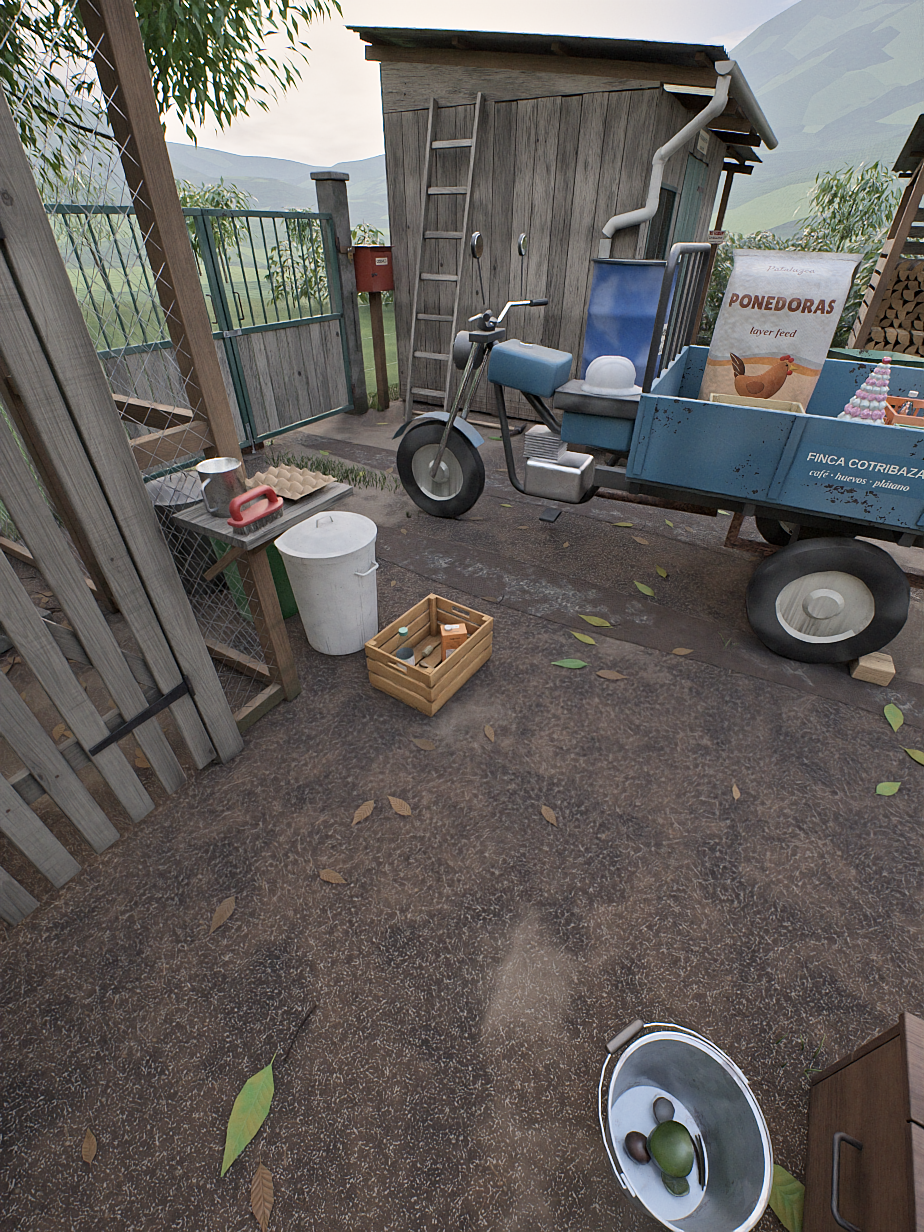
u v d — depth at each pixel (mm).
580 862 1446
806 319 2069
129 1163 951
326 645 2103
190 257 1140
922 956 1252
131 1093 1033
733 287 2155
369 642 1874
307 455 4036
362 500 3370
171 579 1319
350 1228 893
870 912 1338
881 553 1803
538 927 1308
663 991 1195
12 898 1199
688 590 2563
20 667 2056
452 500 3061
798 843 1494
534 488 2688
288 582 2246
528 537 2986
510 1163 963
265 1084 1047
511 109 3593
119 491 1141
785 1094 1045
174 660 1401
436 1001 1176
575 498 2624
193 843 1475
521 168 3752
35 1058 1073
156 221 1061
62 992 1172
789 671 2087
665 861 1450
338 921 1313
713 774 1687
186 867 1418
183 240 1116
